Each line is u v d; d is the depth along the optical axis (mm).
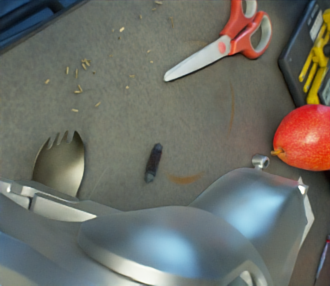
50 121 274
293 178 535
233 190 169
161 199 345
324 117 470
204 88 410
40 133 267
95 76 307
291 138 473
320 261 561
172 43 381
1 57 254
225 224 133
